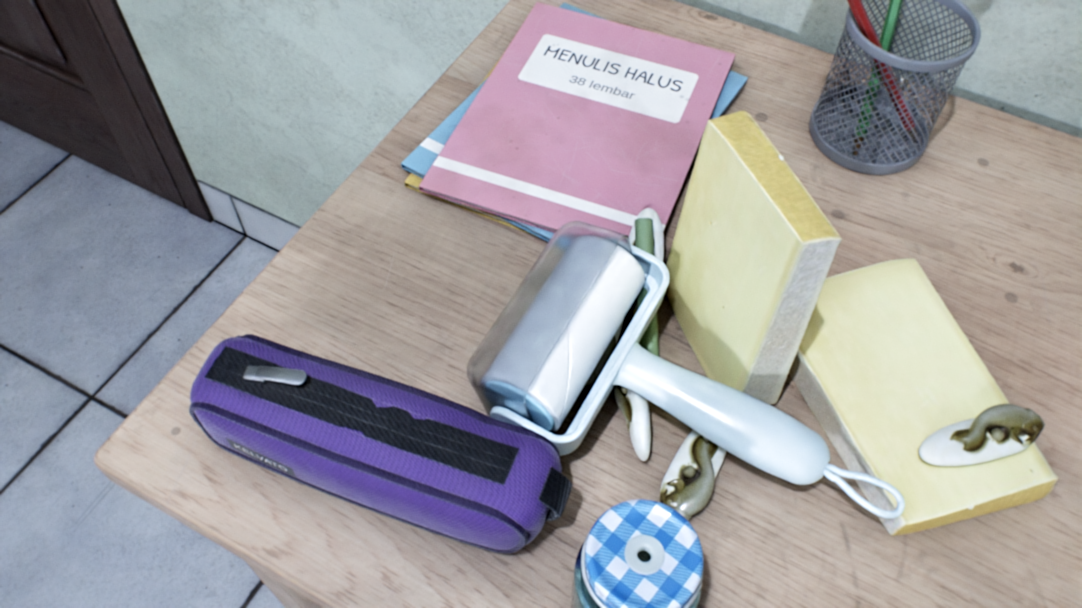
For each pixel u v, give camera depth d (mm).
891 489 455
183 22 1133
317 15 993
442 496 422
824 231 387
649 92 639
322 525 464
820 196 604
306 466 441
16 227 1519
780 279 406
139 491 475
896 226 590
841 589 450
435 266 563
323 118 1139
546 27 679
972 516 471
